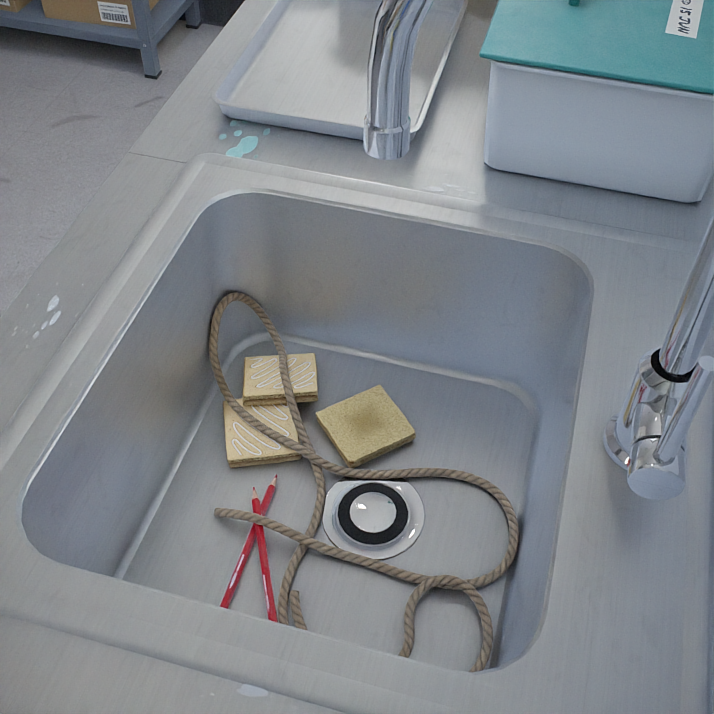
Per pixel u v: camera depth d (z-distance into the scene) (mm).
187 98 893
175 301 754
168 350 756
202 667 502
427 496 784
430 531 761
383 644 693
